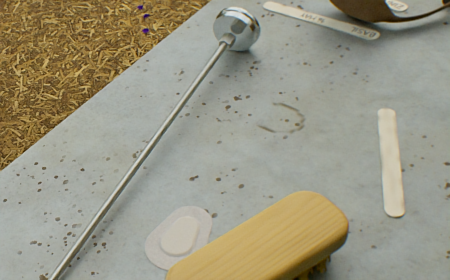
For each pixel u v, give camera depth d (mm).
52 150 829
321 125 782
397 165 723
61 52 2409
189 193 747
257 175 748
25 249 733
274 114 807
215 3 977
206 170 766
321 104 805
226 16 866
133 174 758
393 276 638
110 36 2424
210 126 811
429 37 852
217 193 741
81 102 2209
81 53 2385
